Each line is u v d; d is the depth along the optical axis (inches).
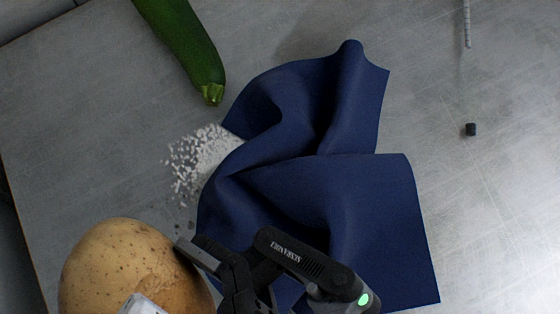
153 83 25.09
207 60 23.49
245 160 21.15
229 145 23.81
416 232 21.85
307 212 20.78
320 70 24.26
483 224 21.75
